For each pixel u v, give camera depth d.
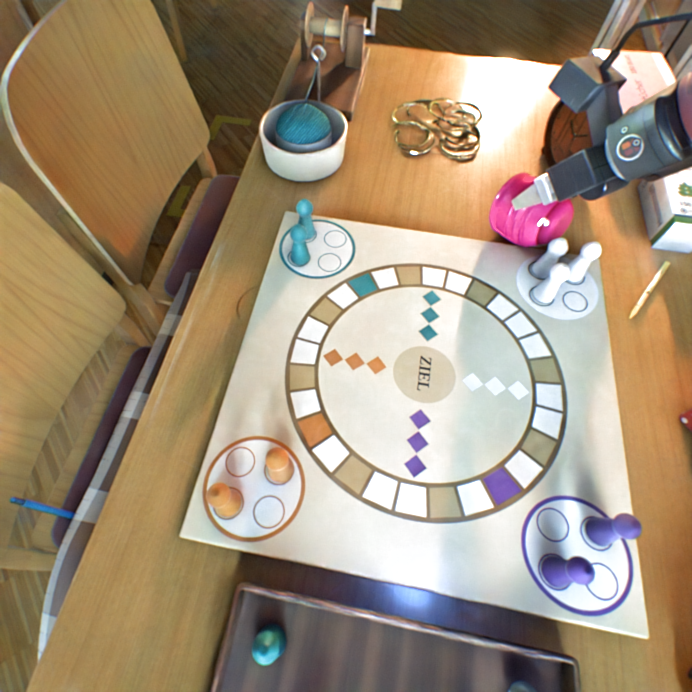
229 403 0.496
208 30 2.264
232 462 0.464
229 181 1.042
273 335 0.539
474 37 2.256
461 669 0.386
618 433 0.484
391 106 0.779
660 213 0.618
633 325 0.565
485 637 0.382
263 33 2.255
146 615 0.408
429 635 0.398
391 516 0.440
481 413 0.493
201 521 0.436
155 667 0.389
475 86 0.810
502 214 0.583
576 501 0.449
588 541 0.431
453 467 0.464
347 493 0.450
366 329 0.544
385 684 0.381
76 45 0.683
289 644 0.394
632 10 0.920
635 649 0.399
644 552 0.437
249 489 0.451
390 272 0.587
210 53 2.163
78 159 0.692
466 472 0.462
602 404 0.500
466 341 0.538
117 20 0.744
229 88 2.027
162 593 0.416
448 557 0.423
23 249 0.603
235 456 0.467
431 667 0.387
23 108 0.587
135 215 0.842
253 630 0.399
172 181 0.952
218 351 0.541
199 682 0.384
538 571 0.418
